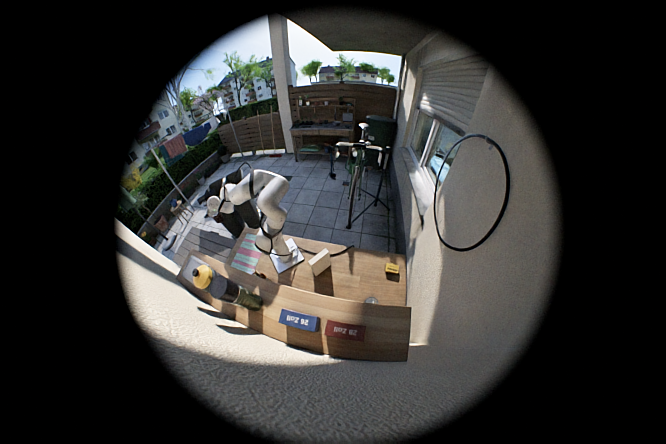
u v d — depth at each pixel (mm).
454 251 674
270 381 105
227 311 362
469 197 581
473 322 390
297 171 3036
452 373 152
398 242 1830
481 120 407
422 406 74
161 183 1931
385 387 137
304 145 3423
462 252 601
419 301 948
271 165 3278
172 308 142
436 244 894
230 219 1555
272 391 86
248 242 1034
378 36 895
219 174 3263
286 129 3121
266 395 75
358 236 2024
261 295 412
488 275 392
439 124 1038
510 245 307
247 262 931
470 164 557
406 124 1800
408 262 1366
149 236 1629
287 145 3509
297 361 210
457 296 556
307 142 3513
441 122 920
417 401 87
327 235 2029
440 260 806
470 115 540
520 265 249
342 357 313
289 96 2423
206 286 279
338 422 58
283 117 2851
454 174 721
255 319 362
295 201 2441
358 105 2472
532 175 207
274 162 3371
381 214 2276
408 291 1202
